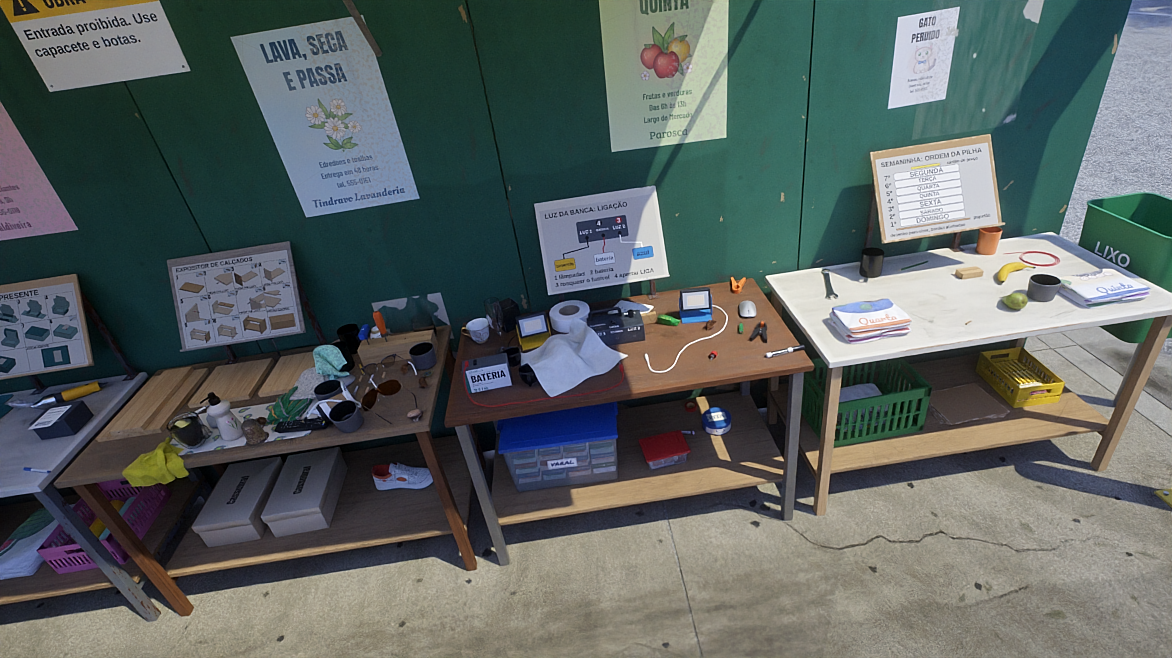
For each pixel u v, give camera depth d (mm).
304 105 1988
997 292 2134
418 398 2032
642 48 1989
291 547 2279
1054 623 1886
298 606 2288
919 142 2244
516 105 2048
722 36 1992
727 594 2108
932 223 2207
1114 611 1893
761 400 2838
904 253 2489
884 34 2035
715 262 2432
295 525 2310
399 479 2447
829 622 1978
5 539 2511
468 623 2139
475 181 2172
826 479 2234
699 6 1939
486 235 2284
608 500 2278
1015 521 2209
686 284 2473
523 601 2186
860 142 2224
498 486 2412
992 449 2511
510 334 2312
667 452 2349
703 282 2475
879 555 2162
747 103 2114
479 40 1934
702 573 2190
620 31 1957
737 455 2391
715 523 2370
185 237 2184
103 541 2244
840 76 2094
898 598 2018
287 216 2177
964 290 2172
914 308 2114
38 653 2257
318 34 1884
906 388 2430
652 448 2381
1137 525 2134
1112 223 2193
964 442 2299
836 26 2008
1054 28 2074
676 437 2417
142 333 2369
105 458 1969
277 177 2102
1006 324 1968
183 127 1991
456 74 1981
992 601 1969
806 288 2324
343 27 1880
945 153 2200
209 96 1949
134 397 2234
